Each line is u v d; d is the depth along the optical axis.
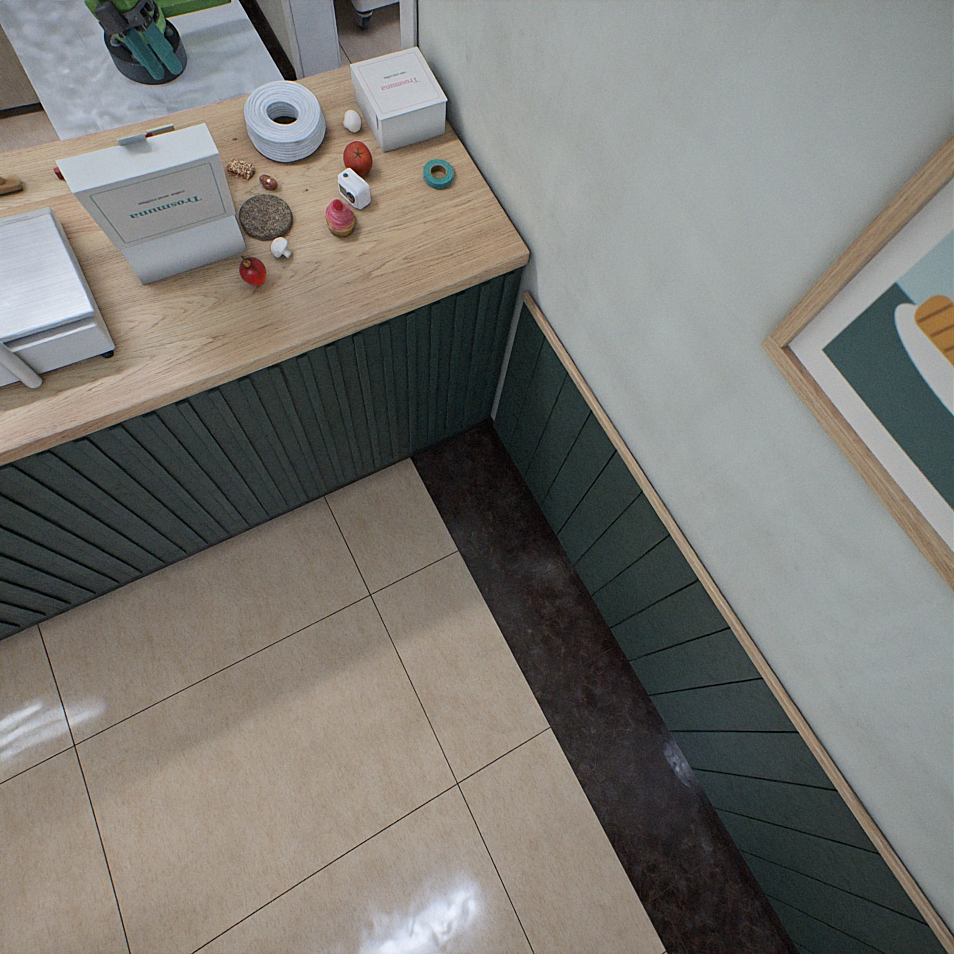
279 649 1.979
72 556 1.638
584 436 1.579
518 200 1.417
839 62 0.696
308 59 2.547
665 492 1.364
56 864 1.755
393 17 2.956
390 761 1.898
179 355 1.272
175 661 1.943
